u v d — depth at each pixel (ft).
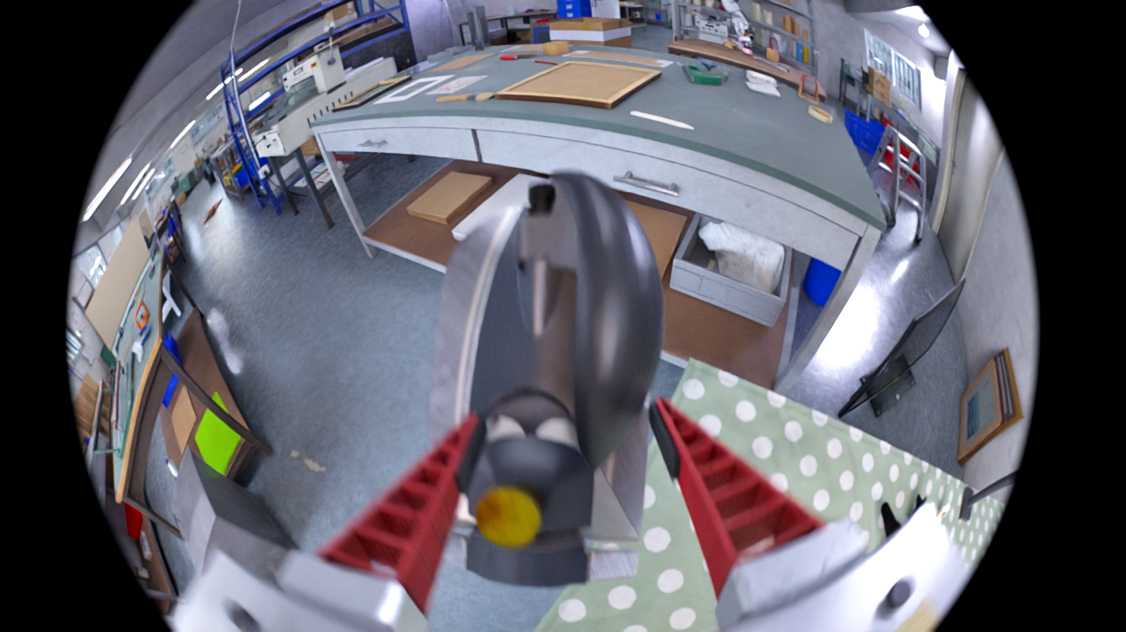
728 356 3.701
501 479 0.361
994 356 1.523
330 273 6.091
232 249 7.777
